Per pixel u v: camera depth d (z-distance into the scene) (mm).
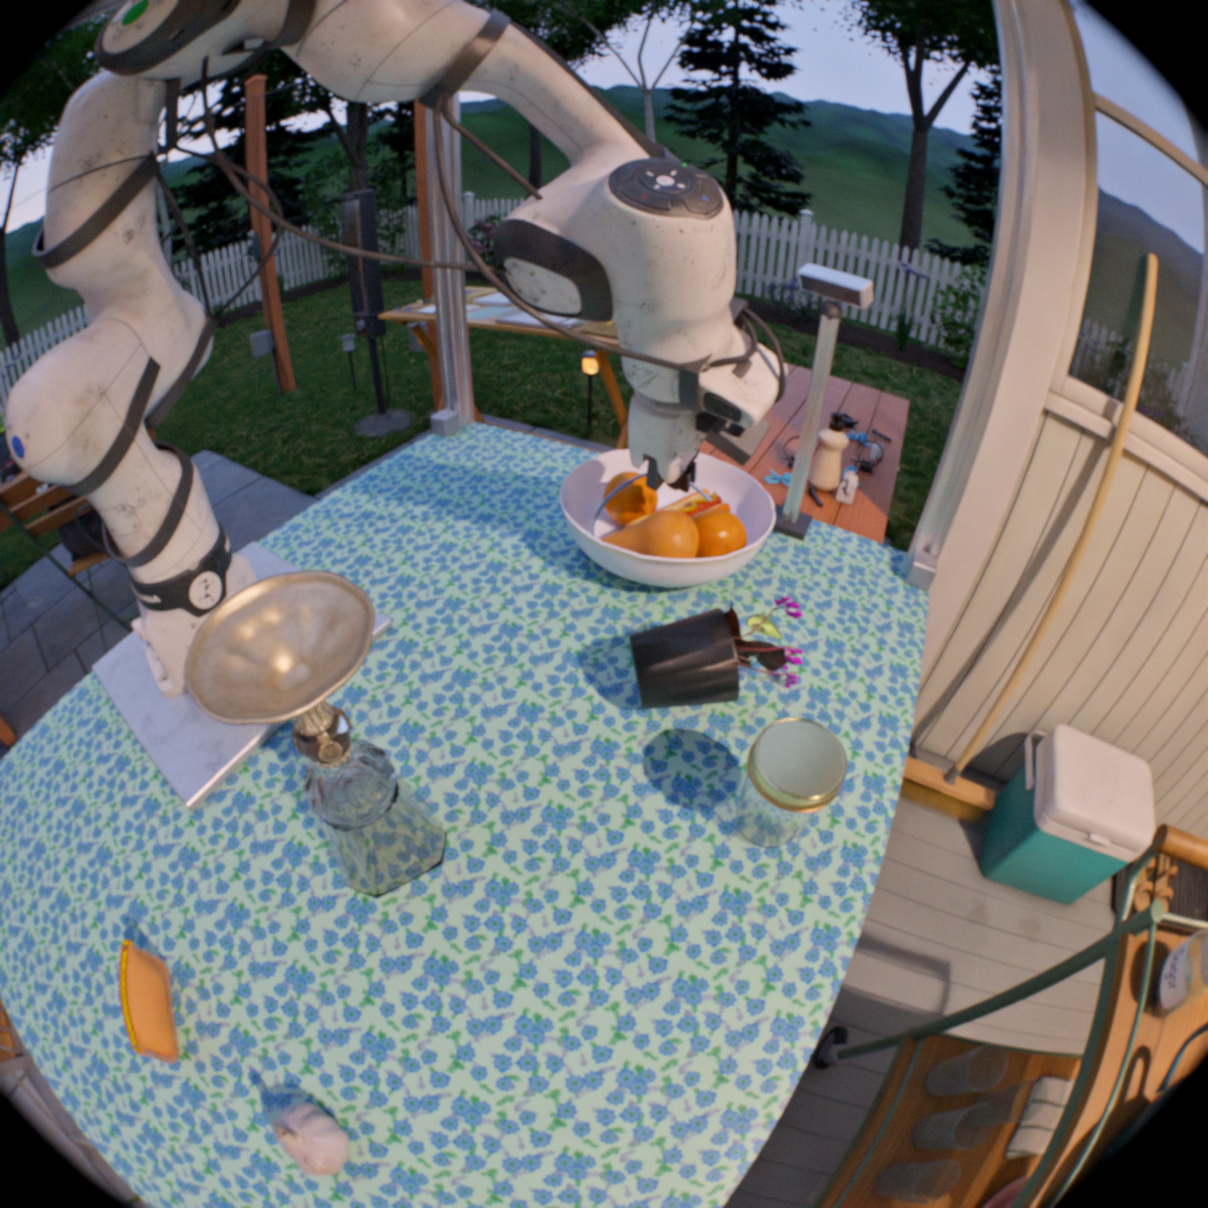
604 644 603
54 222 202
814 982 331
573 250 325
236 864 386
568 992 335
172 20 113
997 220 418
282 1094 241
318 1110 224
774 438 1383
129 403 332
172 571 438
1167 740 837
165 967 291
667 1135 246
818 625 628
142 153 227
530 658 586
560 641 606
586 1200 205
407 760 486
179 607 455
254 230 2538
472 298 2120
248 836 408
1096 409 693
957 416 572
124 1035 229
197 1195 125
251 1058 257
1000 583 987
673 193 275
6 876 293
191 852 385
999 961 841
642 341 377
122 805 405
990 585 1004
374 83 244
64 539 1131
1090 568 837
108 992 255
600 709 537
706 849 426
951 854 1082
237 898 362
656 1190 210
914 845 1116
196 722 481
